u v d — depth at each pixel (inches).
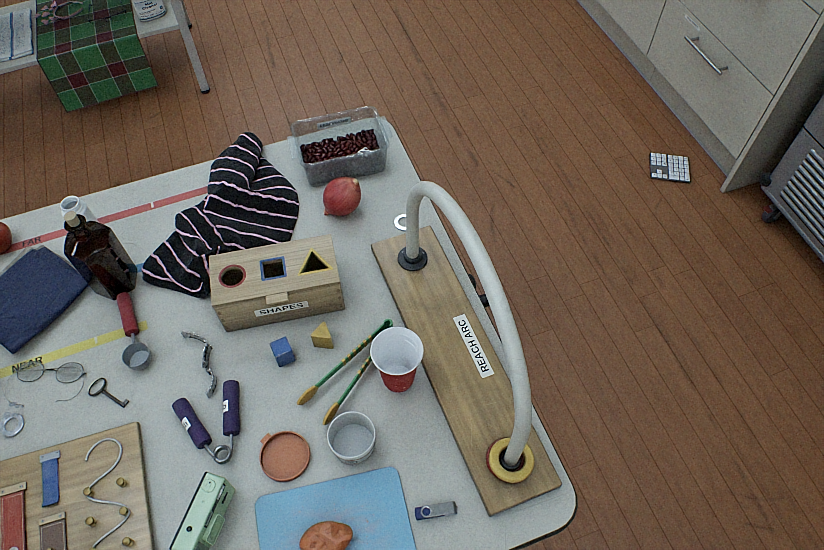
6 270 46.03
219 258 42.35
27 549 35.35
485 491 36.98
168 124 96.02
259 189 48.90
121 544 35.56
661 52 91.16
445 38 106.47
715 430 69.73
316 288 41.38
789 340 75.63
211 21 109.68
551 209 86.62
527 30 107.57
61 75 89.69
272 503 37.17
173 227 48.41
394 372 41.81
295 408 40.55
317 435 39.59
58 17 91.50
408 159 51.96
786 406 71.11
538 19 109.23
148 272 45.44
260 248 42.77
